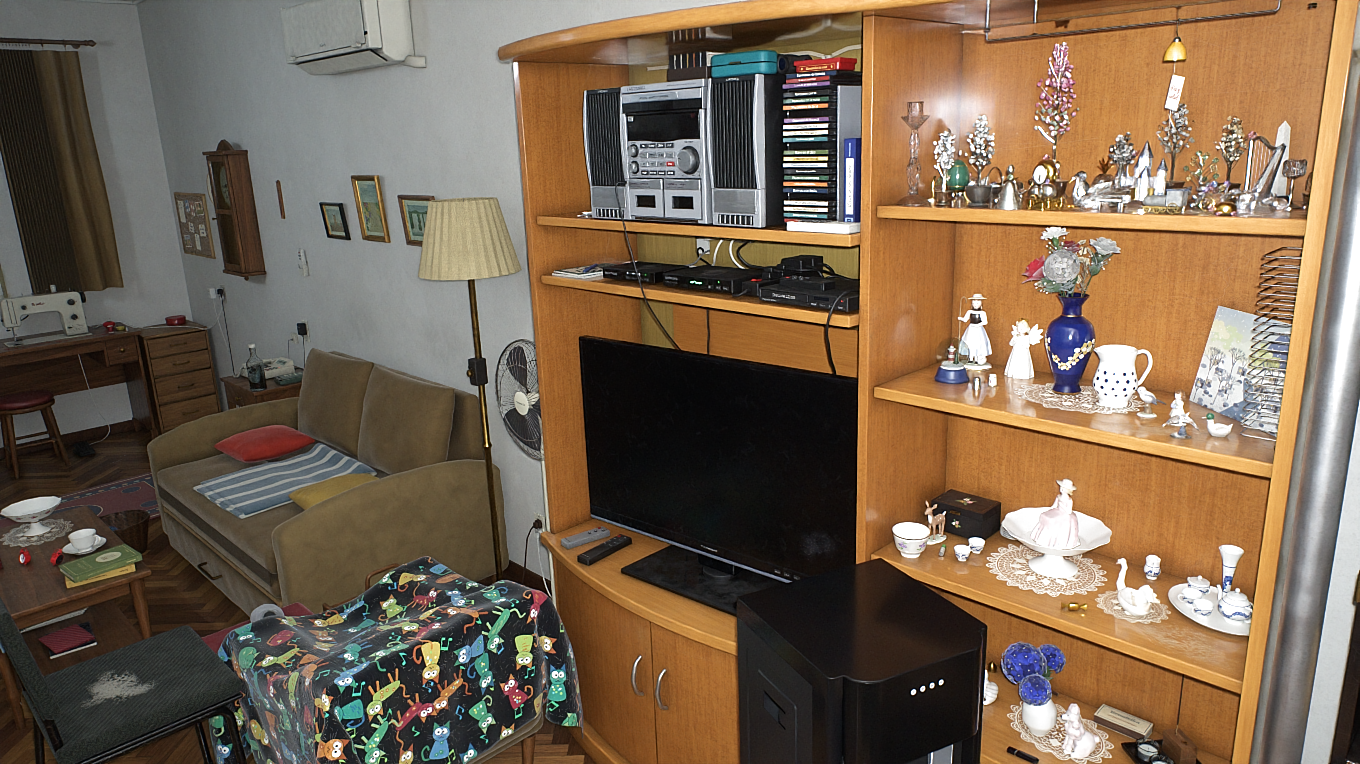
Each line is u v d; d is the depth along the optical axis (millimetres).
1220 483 1815
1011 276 2035
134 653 2557
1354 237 1244
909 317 2025
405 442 3773
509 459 3792
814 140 1939
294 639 2569
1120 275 1869
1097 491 1997
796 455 2205
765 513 2310
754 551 2363
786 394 2184
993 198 1792
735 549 2405
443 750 2366
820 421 2137
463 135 3535
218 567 3758
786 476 2239
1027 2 1659
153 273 6234
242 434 4335
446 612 2453
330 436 4287
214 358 6286
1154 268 1819
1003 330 2076
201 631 3614
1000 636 2248
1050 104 1727
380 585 2900
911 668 1451
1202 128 1709
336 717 2135
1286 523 1453
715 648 2236
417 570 2959
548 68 2560
